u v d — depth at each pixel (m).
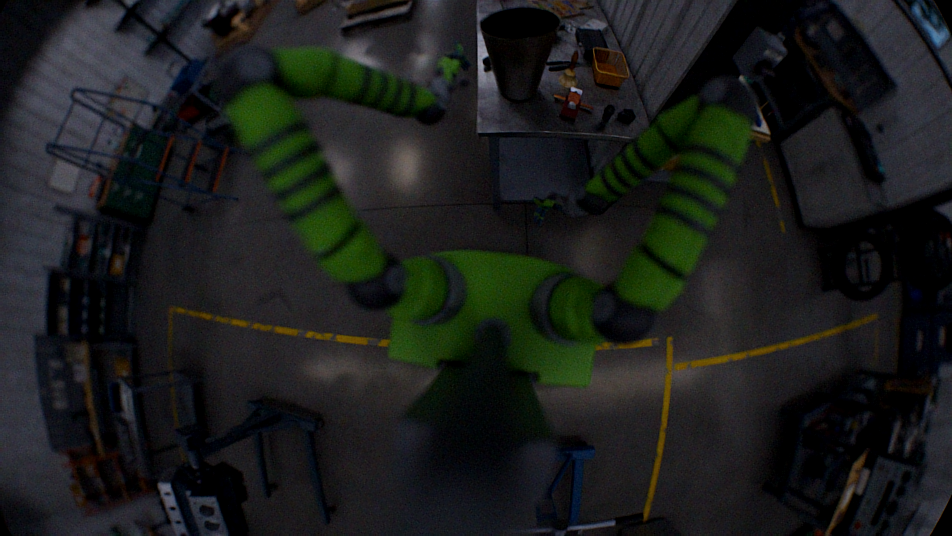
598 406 1.480
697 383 1.402
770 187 1.527
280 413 1.550
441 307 0.578
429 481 0.064
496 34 0.712
